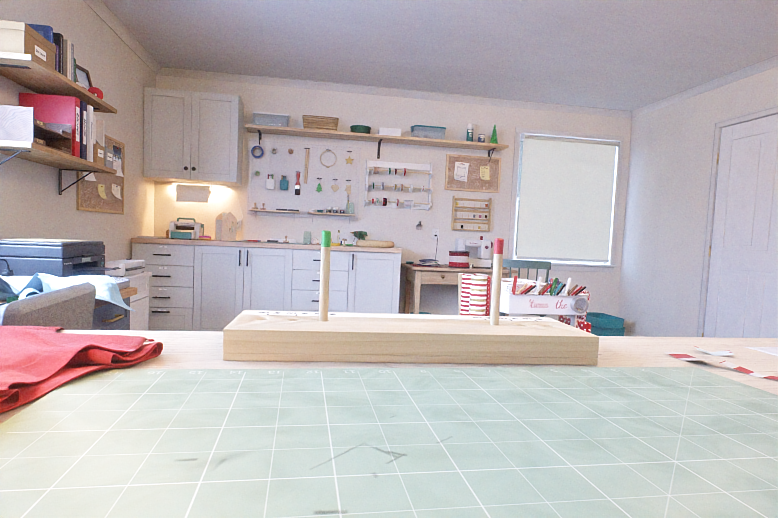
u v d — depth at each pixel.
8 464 0.184
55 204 2.697
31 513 0.154
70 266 2.091
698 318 4.088
